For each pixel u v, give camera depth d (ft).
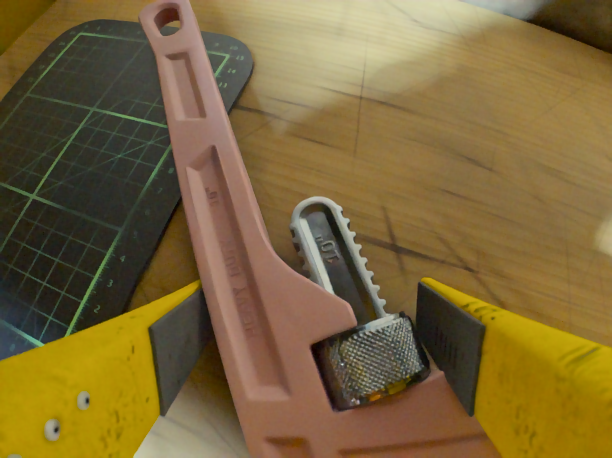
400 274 0.383
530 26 0.564
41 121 0.472
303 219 0.336
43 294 0.367
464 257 0.389
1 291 0.368
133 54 0.522
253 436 0.260
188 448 0.316
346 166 0.440
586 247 0.391
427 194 0.422
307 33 0.545
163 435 0.320
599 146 0.454
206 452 0.314
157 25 0.501
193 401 0.334
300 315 0.290
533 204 0.416
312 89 0.493
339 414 0.260
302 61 0.518
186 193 0.349
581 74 0.515
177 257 0.394
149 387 0.206
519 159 0.443
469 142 0.454
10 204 0.416
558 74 0.513
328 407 0.263
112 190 0.419
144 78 0.498
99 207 0.410
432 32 0.547
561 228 0.402
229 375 0.279
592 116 0.477
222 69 0.499
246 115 0.476
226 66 0.502
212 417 0.328
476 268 0.384
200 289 0.313
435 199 0.420
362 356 0.257
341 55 0.522
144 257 0.384
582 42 0.579
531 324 0.189
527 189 0.424
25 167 0.439
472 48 0.532
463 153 0.447
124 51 0.526
